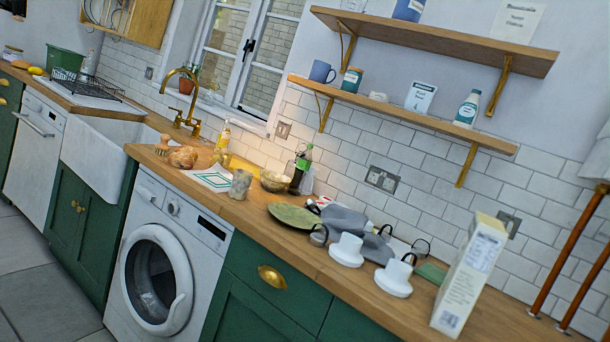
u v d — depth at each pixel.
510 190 1.179
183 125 2.099
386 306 0.816
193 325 1.189
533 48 0.958
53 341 1.388
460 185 1.257
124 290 1.344
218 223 1.134
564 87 1.106
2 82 2.065
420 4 1.213
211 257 1.148
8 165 2.088
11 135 2.056
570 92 1.097
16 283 1.613
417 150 1.354
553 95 1.121
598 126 1.062
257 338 1.024
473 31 1.258
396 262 0.959
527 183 1.152
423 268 1.136
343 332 0.866
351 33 1.461
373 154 1.448
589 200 1.063
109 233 1.453
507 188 1.184
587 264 1.065
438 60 1.325
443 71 1.314
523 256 1.151
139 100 2.351
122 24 2.237
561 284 1.094
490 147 1.060
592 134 1.067
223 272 1.091
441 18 1.321
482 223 0.741
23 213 2.132
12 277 1.641
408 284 0.930
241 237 1.055
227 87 2.179
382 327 0.812
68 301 1.583
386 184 1.404
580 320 1.076
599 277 1.054
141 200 1.364
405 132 1.381
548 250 1.113
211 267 1.147
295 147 1.662
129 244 1.327
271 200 1.294
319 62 1.400
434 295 0.968
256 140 1.791
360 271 0.958
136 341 1.375
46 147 1.831
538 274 1.127
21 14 2.223
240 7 2.145
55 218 1.760
